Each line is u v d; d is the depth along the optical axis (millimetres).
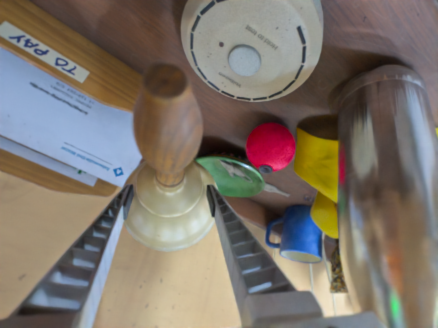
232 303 489
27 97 252
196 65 224
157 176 136
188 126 80
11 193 341
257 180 409
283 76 212
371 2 186
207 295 464
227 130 352
